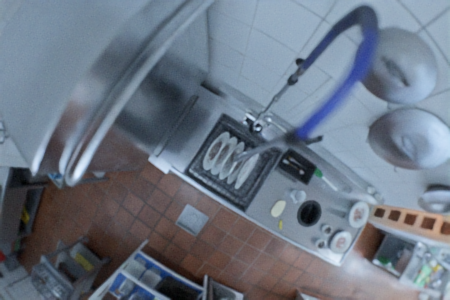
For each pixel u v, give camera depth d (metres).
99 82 0.328
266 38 0.631
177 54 0.550
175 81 0.665
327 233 1.196
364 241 2.025
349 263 1.986
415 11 0.174
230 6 0.568
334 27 0.306
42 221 2.046
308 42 0.521
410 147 0.475
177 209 2.111
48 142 0.270
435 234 0.839
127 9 0.297
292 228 1.244
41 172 0.279
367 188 1.138
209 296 1.569
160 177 2.156
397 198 0.951
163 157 1.308
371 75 0.406
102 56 0.293
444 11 0.105
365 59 0.134
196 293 1.577
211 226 2.088
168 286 1.600
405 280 1.119
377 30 0.130
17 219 1.543
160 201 2.122
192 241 2.063
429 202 0.566
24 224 1.889
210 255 2.040
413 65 0.273
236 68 0.982
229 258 2.035
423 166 0.477
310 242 1.227
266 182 1.287
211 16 0.676
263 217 1.257
